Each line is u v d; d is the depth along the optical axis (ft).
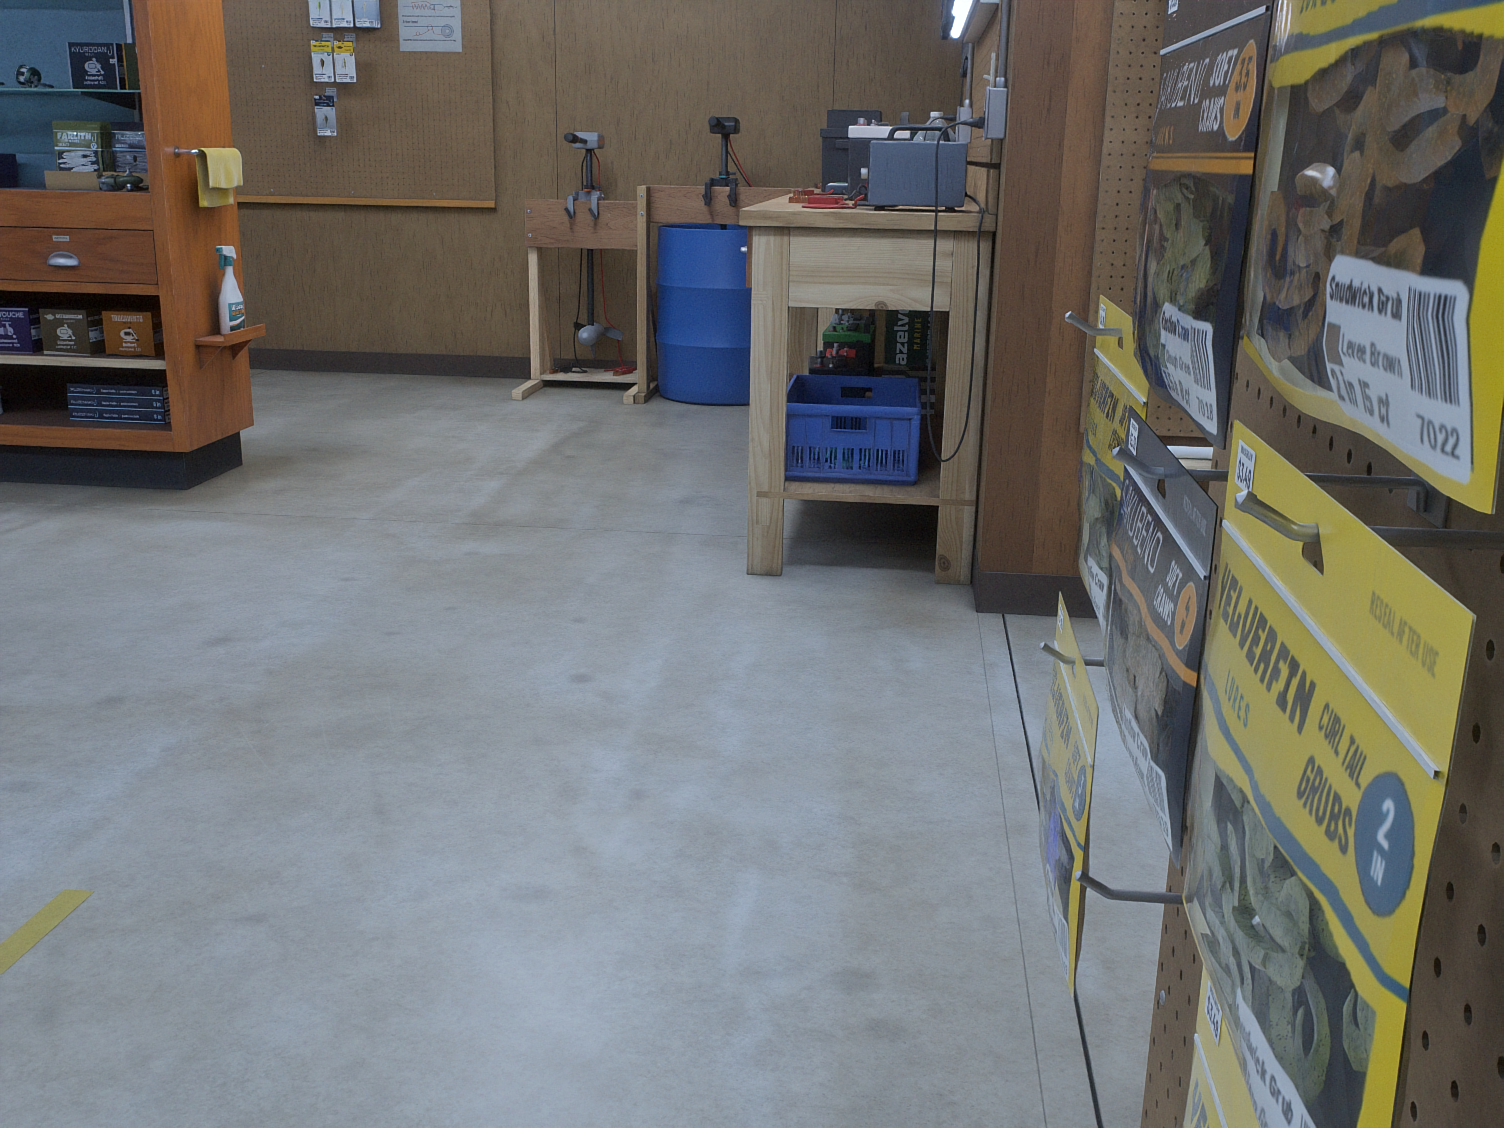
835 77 20.567
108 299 15.643
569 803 7.823
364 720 8.903
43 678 9.504
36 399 16.048
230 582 11.652
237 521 13.536
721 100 20.826
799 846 7.384
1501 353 0.686
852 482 12.234
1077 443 10.797
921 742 8.721
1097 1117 5.398
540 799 7.865
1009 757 8.526
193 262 14.359
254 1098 5.363
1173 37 1.625
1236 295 1.246
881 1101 5.408
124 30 14.838
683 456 16.780
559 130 21.196
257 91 21.459
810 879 7.050
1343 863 0.855
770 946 6.449
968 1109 5.372
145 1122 5.222
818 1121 5.290
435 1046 5.690
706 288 19.636
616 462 16.392
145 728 8.723
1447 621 0.739
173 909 6.672
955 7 13.659
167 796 7.822
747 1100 5.399
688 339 19.940
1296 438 2.064
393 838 7.392
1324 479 1.536
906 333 19.946
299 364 22.591
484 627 10.669
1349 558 0.903
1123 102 10.046
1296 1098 0.903
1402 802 0.778
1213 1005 1.320
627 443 17.467
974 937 6.554
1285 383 1.037
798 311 15.263
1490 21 0.690
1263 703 1.038
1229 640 1.161
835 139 16.224
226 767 8.198
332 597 11.313
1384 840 0.797
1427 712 0.760
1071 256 10.442
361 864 7.119
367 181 21.632
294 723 8.838
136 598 11.201
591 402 20.258
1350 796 0.850
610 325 21.884
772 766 8.341
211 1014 5.874
